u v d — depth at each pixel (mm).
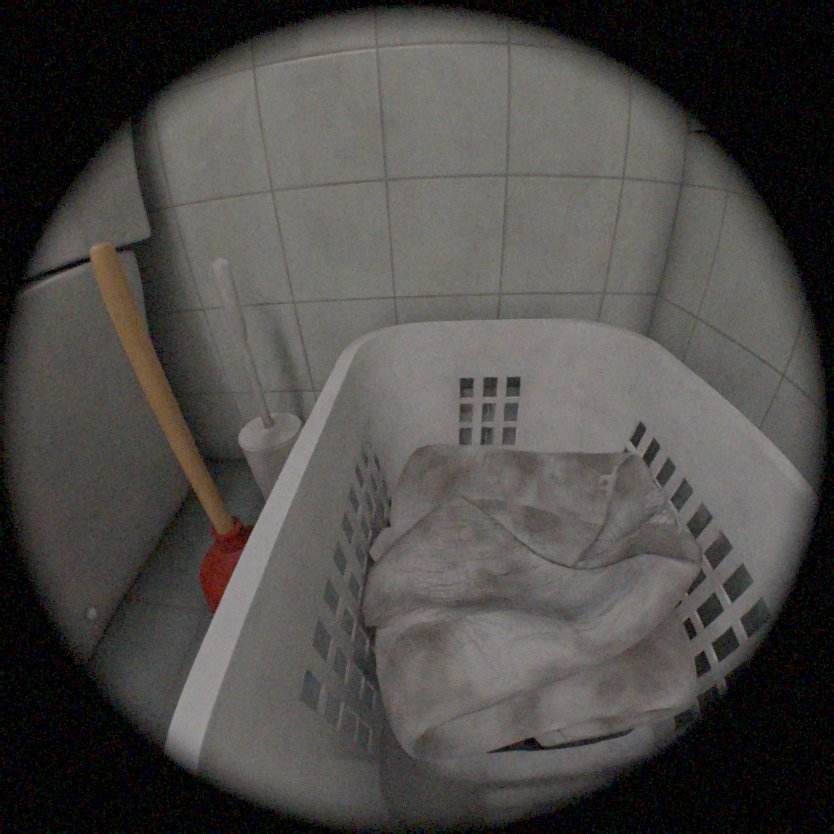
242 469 677
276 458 520
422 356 514
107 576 422
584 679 234
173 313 538
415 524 362
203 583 422
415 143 405
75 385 353
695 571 239
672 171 397
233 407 635
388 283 503
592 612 242
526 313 518
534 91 364
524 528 372
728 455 282
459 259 480
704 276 385
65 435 350
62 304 309
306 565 239
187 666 380
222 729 134
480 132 394
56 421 333
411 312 525
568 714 220
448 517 363
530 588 314
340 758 231
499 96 371
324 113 388
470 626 253
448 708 225
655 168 398
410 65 356
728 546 353
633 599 231
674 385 361
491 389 591
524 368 515
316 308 528
